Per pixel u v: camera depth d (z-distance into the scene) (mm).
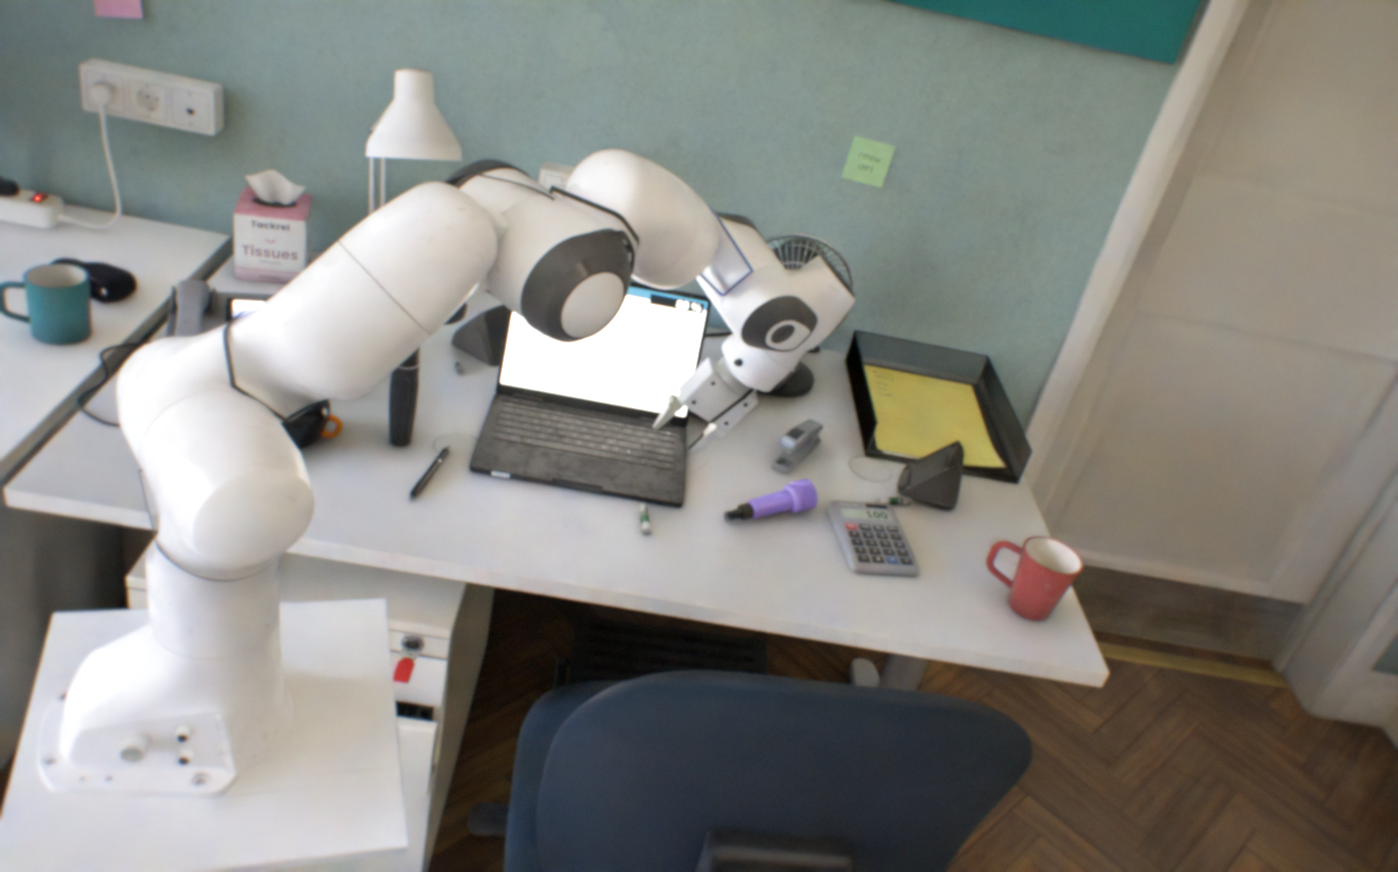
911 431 1876
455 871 1812
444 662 1472
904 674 2075
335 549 1349
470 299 1971
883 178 1960
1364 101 2046
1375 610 2468
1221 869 2154
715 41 1849
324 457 1489
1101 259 2025
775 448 1749
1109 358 2326
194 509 818
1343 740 2566
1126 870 2104
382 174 1849
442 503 1457
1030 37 1838
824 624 1406
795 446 1668
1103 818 2205
